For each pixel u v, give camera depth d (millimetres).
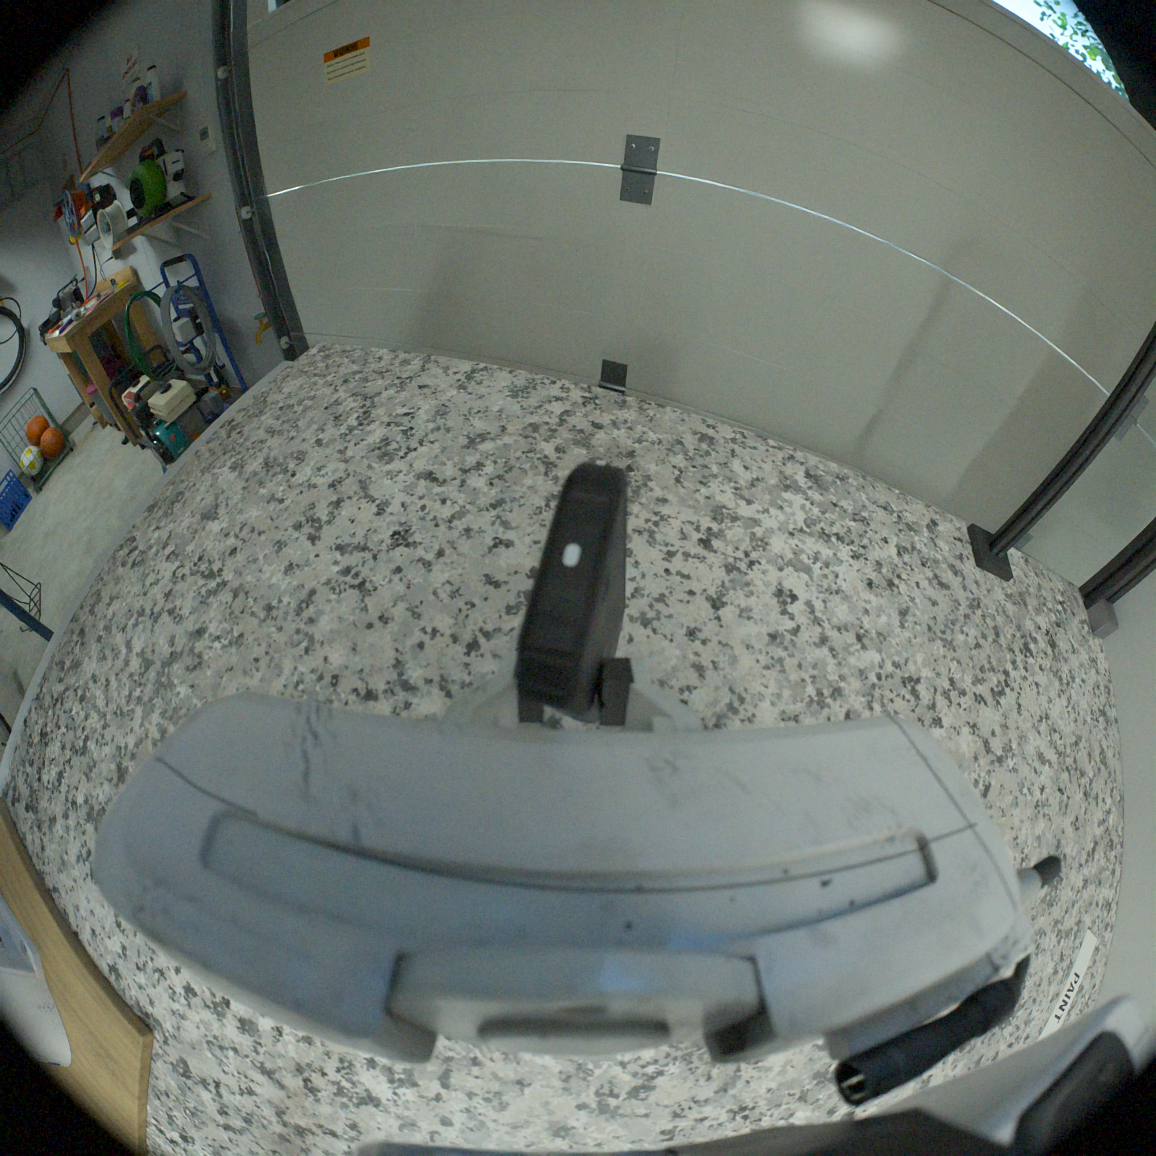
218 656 257
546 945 50
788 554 351
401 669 273
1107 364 415
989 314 529
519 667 91
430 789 75
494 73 475
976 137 287
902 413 793
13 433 1128
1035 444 655
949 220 442
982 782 238
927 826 64
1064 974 106
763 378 883
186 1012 95
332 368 472
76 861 124
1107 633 310
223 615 276
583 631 91
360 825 64
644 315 866
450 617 297
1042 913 158
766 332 795
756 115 449
